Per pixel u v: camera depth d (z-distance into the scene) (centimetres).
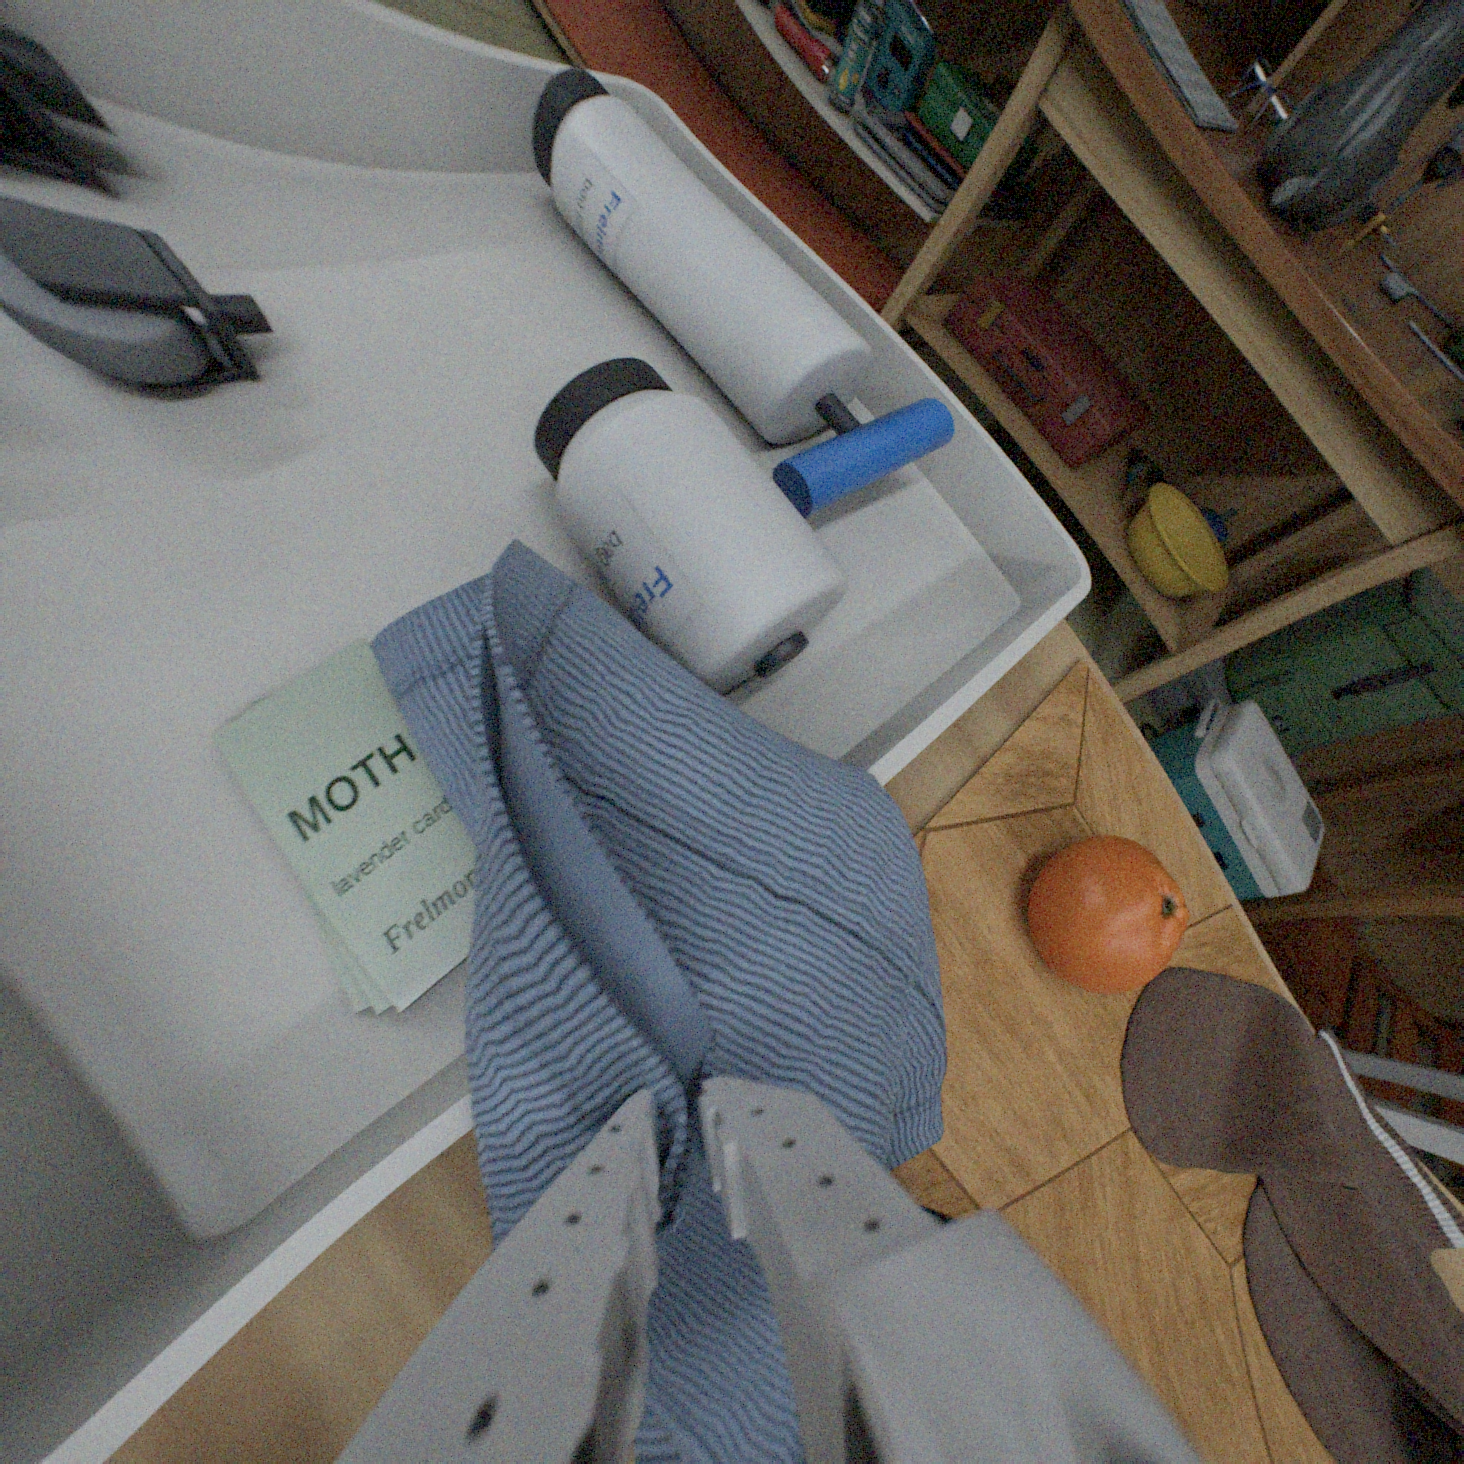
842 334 20.0
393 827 14.5
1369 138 69.1
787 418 22.1
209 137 19.0
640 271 21.4
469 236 22.4
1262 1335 20.1
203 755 13.4
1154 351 131.1
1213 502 140.4
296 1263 8.9
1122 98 75.9
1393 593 105.5
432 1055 13.6
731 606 15.0
